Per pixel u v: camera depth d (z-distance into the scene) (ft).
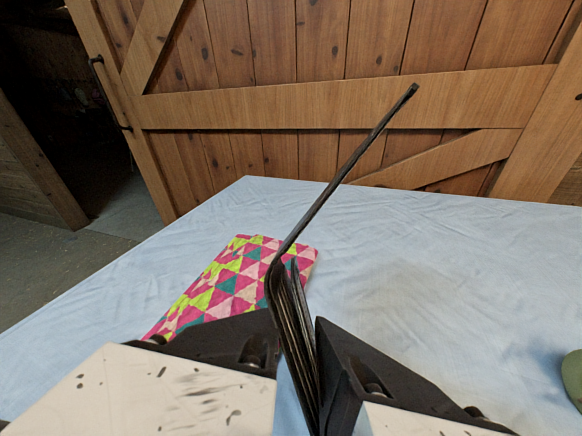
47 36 18.105
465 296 0.898
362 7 1.615
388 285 0.968
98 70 2.673
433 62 1.639
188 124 2.631
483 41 1.496
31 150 5.270
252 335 0.228
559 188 1.906
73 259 5.173
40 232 6.390
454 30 1.516
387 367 0.222
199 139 2.779
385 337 0.765
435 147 1.891
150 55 2.337
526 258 1.075
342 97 1.910
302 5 1.729
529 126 1.590
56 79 18.813
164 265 1.162
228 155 2.753
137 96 2.676
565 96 1.452
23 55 16.993
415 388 0.192
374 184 2.229
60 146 19.115
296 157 2.441
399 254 1.147
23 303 4.066
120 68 2.608
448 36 1.541
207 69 2.266
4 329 3.600
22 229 6.606
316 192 1.927
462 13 1.462
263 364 0.192
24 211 6.831
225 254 1.160
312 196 1.856
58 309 0.942
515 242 1.187
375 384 0.180
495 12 1.411
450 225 1.364
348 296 0.927
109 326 0.857
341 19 1.692
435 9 1.495
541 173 1.709
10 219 7.260
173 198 3.604
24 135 5.128
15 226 6.801
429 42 1.590
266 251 1.146
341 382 0.203
